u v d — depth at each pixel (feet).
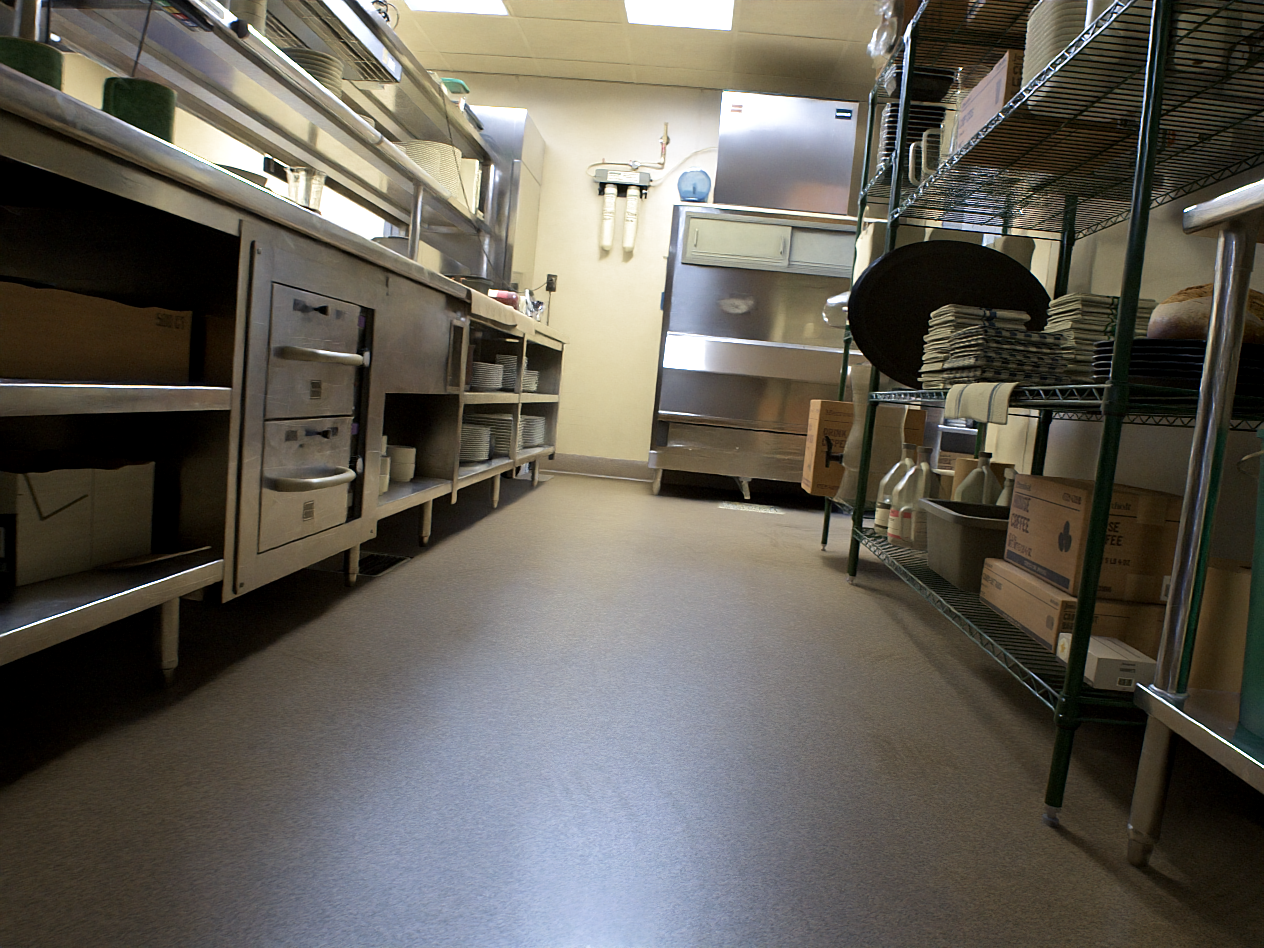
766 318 16.346
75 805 3.534
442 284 8.302
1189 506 3.711
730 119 16.230
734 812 4.115
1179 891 3.674
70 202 6.024
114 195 3.737
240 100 9.652
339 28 10.254
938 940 3.204
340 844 3.490
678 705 5.501
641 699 5.548
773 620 7.927
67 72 18.054
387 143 10.774
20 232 4.851
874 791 4.481
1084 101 5.648
